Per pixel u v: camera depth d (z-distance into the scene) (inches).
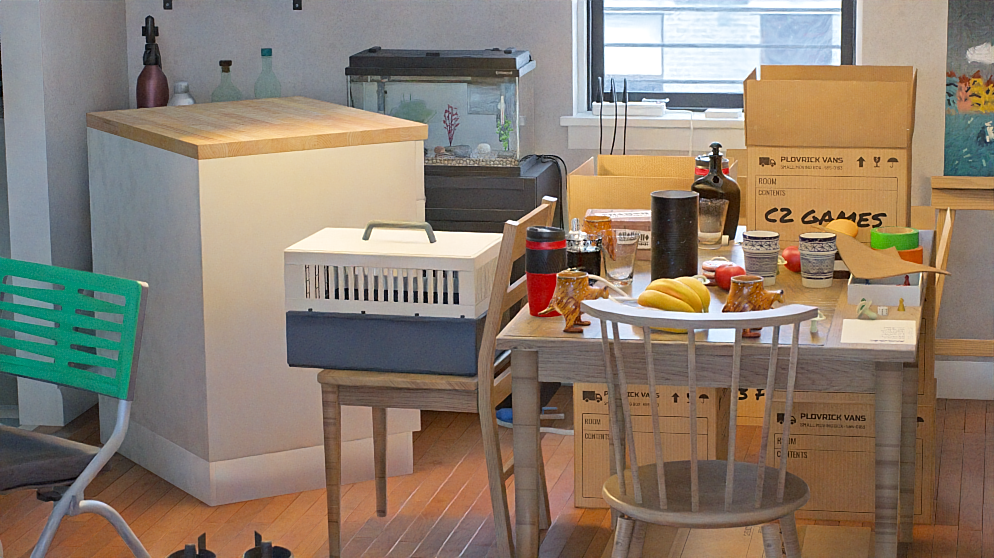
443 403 230.60
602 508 251.66
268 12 301.88
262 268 252.64
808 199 225.06
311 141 253.12
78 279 210.58
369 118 264.88
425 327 230.96
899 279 210.01
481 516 249.40
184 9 303.80
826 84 222.48
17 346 214.31
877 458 189.61
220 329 251.38
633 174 258.49
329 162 254.52
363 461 262.06
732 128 293.39
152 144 257.09
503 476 231.56
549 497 255.78
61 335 211.42
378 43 300.02
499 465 230.62
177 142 251.38
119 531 203.61
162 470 264.30
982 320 292.55
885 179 223.42
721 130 293.68
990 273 291.34
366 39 300.21
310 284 233.10
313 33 301.31
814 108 223.16
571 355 193.19
